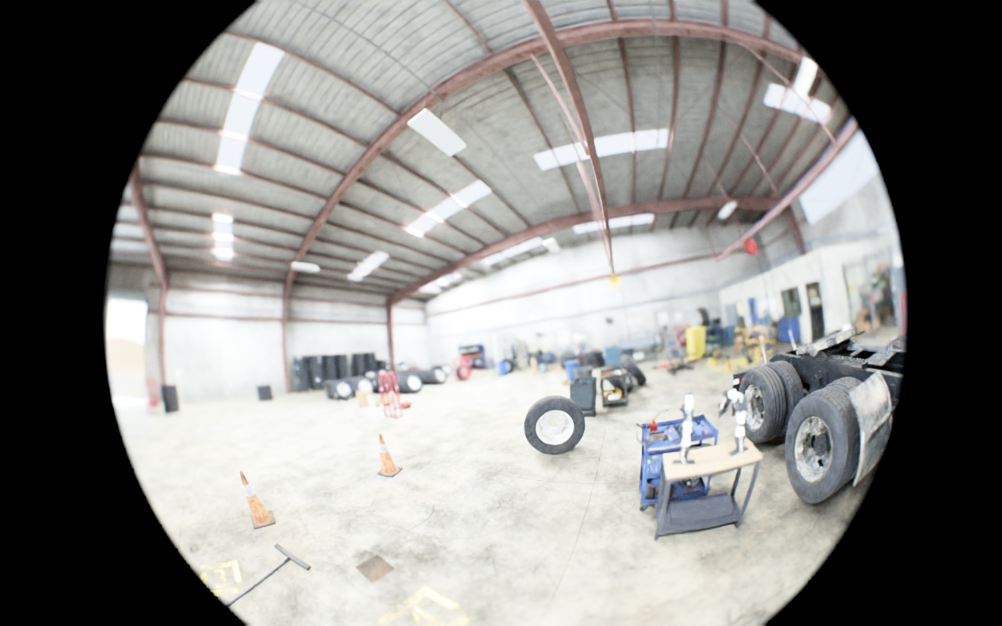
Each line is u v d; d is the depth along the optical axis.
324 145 4.068
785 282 4.063
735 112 2.560
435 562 1.165
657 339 12.104
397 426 5.278
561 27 2.027
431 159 6.346
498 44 2.596
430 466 3.160
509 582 0.953
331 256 9.898
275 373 9.034
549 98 4.335
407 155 5.818
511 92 4.152
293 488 1.736
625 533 1.251
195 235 2.832
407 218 9.248
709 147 4.645
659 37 1.520
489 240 13.294
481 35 2.306
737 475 0.953
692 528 0.874
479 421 5.475
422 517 1.841
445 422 5.571
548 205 10.576
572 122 2.151
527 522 1.739
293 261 8.538
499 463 3.188
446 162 6.642
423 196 8.157
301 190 5.071
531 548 1.345
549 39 0.738
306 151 3.870
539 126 5.310
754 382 1.577
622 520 1.439
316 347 12.097
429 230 10.737
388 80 3.019
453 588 0.874
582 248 15.273
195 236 2.863
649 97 3.595
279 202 5.035
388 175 6.398
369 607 0.473
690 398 1.453
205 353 4.744
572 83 1.141
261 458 2.142
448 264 14.937
